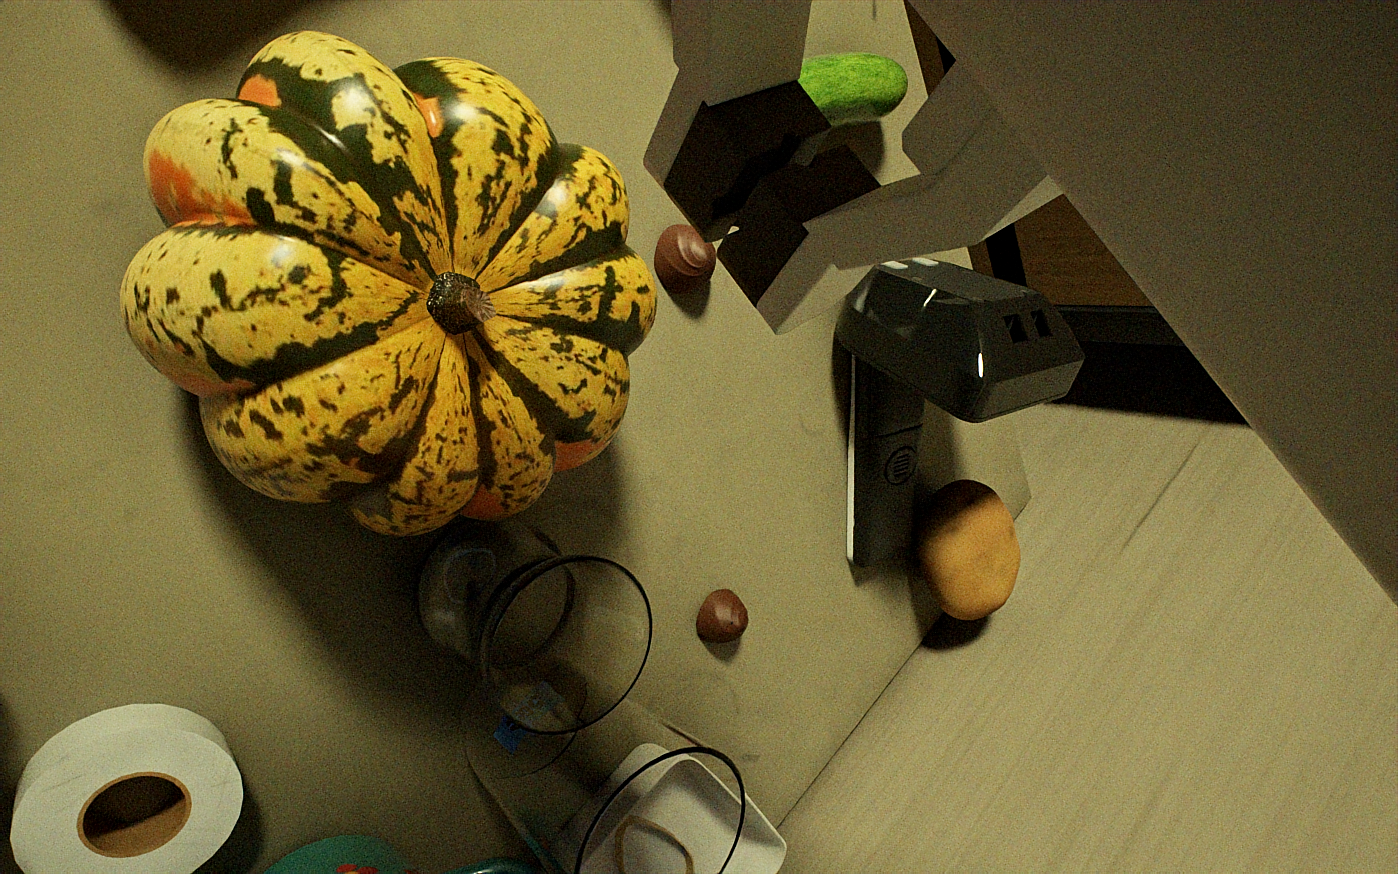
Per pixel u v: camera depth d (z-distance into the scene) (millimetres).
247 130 168
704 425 373
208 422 204
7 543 224
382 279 190
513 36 275
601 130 304
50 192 211
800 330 396
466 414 213
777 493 416
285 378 184
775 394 397
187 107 176
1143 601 493
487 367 217
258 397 187
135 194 222
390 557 295
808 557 444
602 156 229
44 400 221
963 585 476
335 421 187
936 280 378
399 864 299
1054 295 577
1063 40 58
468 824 347
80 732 239
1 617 227
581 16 288
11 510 223
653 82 312
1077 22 57
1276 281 57
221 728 272
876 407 419
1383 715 389
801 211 97
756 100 101
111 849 245
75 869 239
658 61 311
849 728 514
